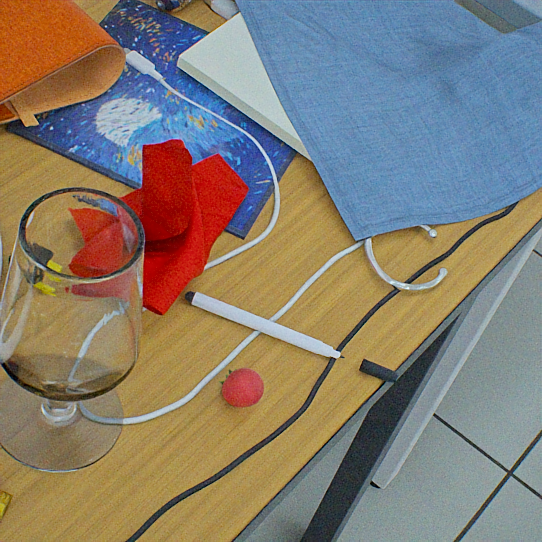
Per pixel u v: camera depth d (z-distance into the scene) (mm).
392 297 770
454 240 815
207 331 721
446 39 936
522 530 1620
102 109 816
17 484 631
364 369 721
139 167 789
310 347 722
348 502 1383
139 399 681
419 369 1169
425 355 1152
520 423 1733
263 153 822
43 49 777
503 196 846
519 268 1249
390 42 933
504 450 1697
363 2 953
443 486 1637
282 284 757
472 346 1362
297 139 821
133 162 791
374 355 737
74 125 800
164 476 653
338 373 723
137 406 677
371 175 814
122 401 677
